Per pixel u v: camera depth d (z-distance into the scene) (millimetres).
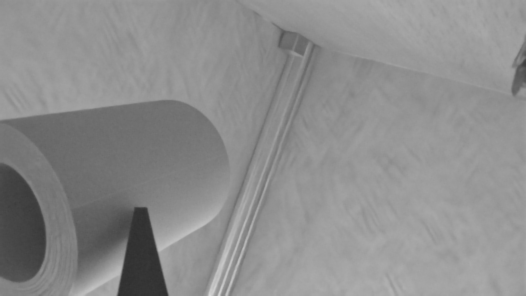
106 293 785
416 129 805
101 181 175
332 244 872
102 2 614
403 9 519
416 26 564
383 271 803
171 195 211
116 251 182
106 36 637
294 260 912
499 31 468
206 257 958
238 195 969
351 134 878
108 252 177
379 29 643
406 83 834
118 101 688
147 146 206
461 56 620
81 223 162
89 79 638
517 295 675
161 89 740
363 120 869
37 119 180
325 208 888
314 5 643
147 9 675
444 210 761
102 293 778
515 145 708
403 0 490
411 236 785
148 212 181
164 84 741
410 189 797
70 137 176
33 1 549
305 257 897
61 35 586
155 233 206
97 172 175
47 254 167
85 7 598
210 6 761
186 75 770
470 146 751
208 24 769
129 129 206
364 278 821
